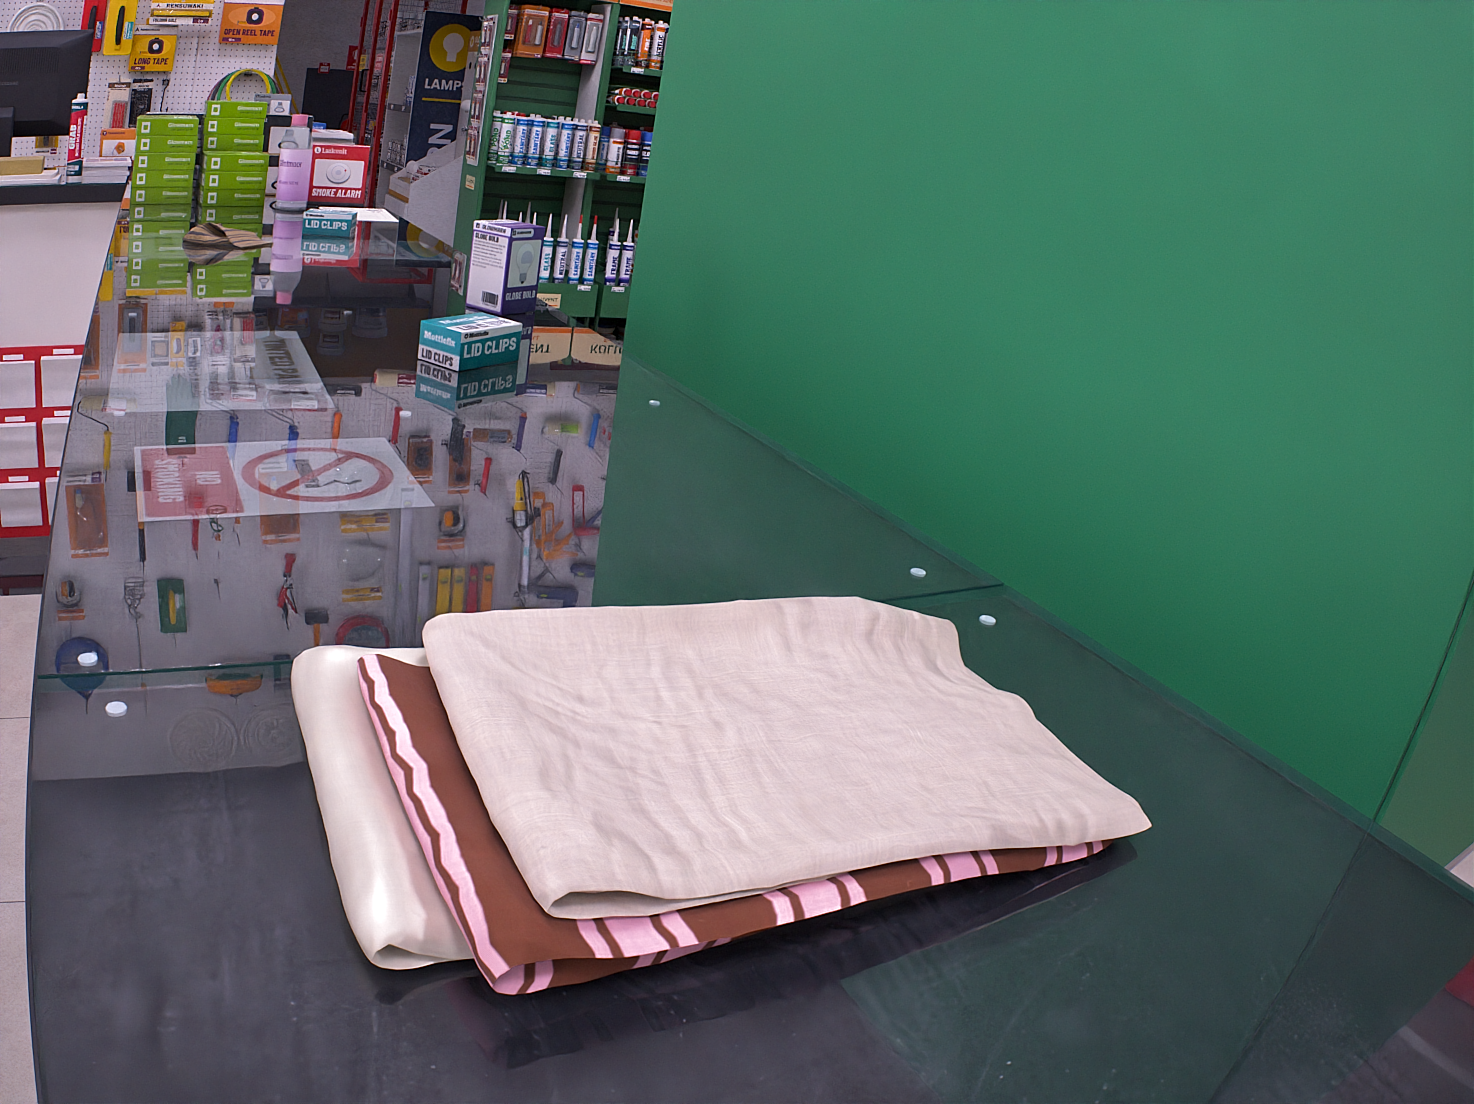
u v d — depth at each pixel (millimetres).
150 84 3631
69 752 401
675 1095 305
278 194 2061
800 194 1256
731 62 1390
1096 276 861
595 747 424
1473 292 554
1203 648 771
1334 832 486
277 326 1166
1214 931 407
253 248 1651
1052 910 418
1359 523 646
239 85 3845
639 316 1660
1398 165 596
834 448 1213
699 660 513
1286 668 700
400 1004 321
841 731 469
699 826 390
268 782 420
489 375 1087
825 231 1214
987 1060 332
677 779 419
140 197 1993
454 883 334
